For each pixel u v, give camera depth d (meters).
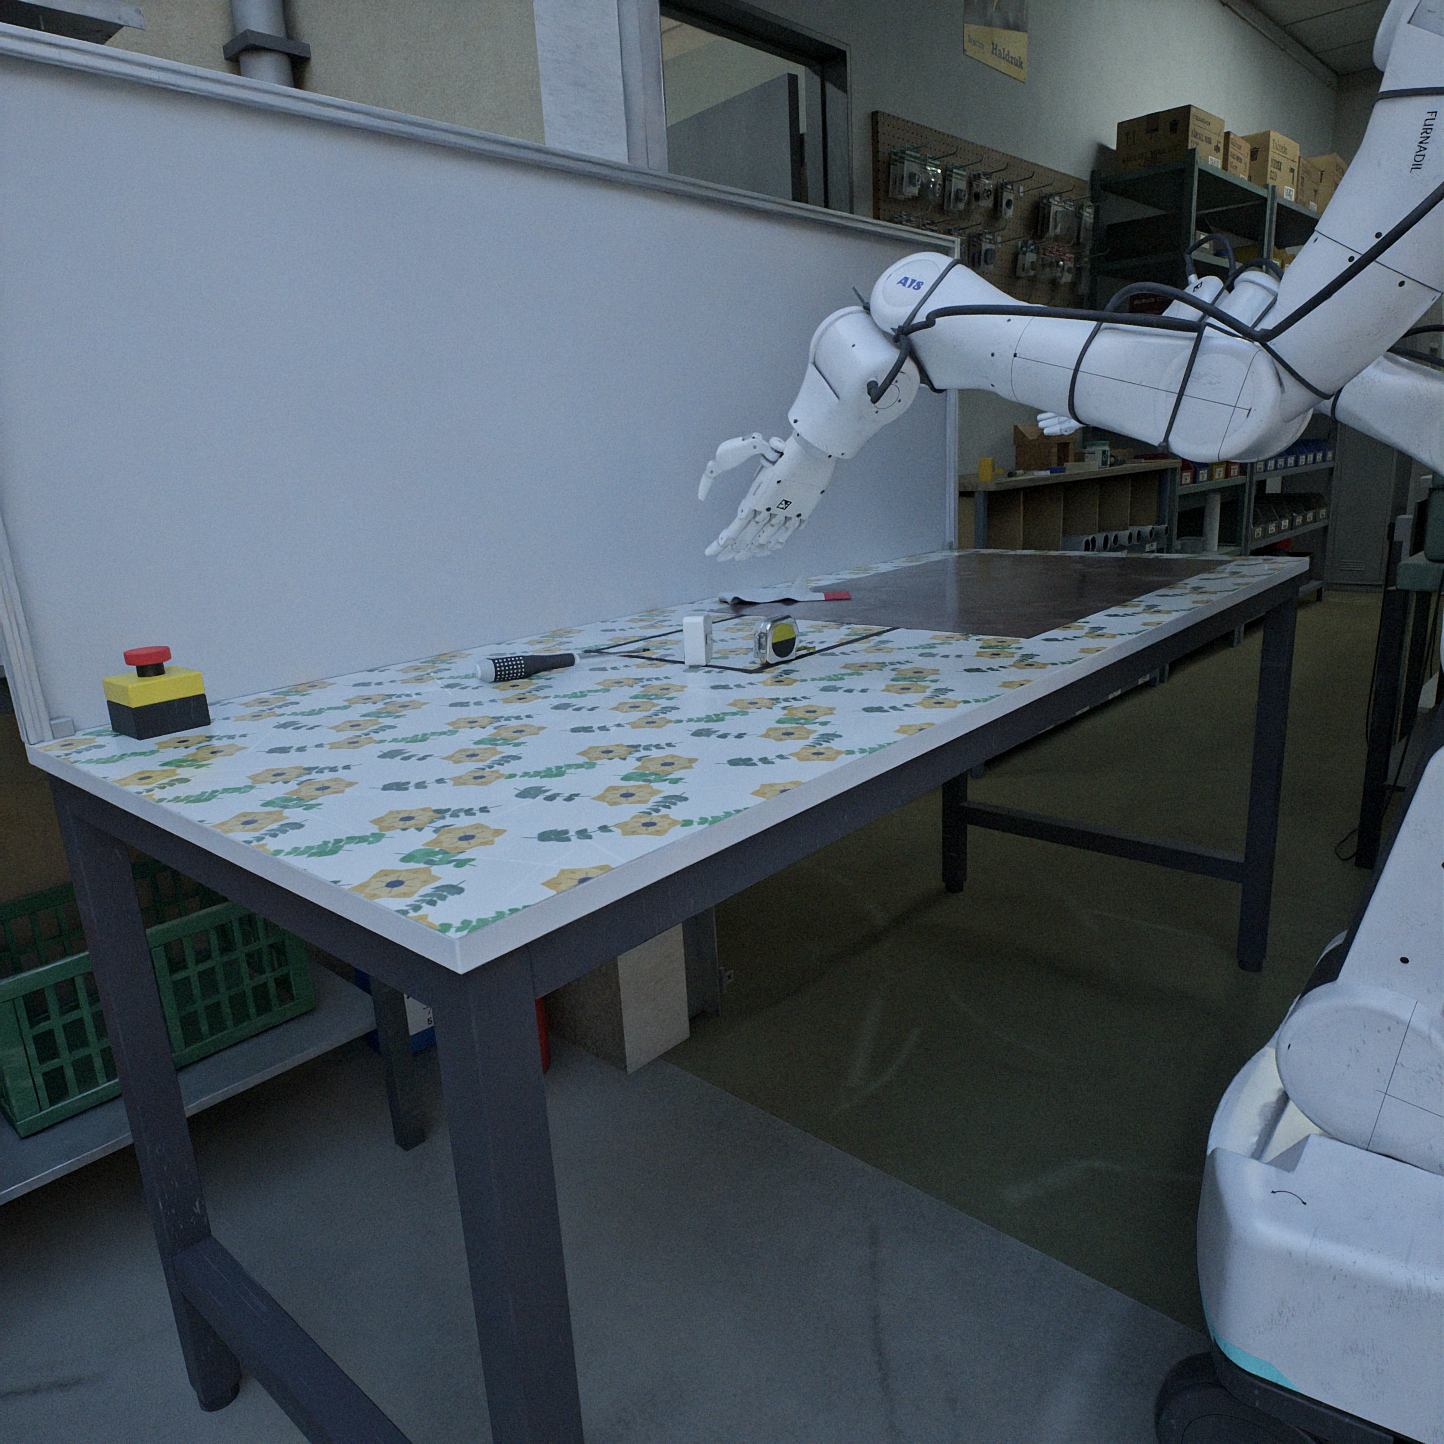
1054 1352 1.201
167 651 1.002
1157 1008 1.898
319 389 1.167
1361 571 6.184
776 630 1.155
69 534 1.000
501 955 0.575
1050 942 2.164
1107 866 2.524
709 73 3.632
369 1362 1.236
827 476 1.050
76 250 0.974
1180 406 0.767
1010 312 0.733
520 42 1.393
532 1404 0.640
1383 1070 0.940
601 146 1.473
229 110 1.058
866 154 2.998
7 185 0.927
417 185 1.223
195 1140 1.666
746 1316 1.274
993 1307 1.268
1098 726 3.711
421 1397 1.186
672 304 1.557
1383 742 2.350
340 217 1.159
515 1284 0.616
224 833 0.713
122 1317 1.322
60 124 0.951
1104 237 4.175
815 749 0.836
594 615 1.521
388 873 0.628
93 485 1.010
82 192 0.971
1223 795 2.961
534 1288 0.628
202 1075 1.453
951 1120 1.618
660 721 0.948
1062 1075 1.716
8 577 0.950
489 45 1.435
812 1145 1.577
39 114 0.938
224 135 1.057
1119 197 4.223
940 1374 1.181
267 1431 1.154
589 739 0.900
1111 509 3.896
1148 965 2.051
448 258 1.266
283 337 1.129
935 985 2.018
